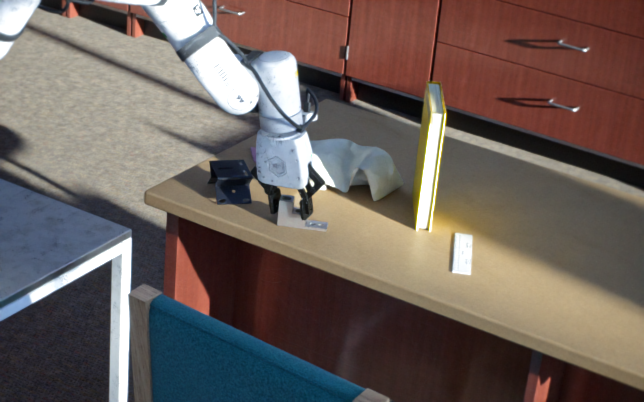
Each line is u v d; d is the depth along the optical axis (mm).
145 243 4124
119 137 4798
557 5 4590
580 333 2327
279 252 2563
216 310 2981
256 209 2661
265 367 1895
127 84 5240
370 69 5095
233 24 5374
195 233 2813
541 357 2380
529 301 2414
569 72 4650
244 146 2920
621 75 4547
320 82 5331
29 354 3549
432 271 2487
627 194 2839
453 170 2883
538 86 4734
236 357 1921
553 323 2351
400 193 2767
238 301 3022
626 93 4559
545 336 2311
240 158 2864
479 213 2711
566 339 2307
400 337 2808
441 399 2803
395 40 4992
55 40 5619
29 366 3500
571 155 4837
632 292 2467
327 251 2528
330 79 5300
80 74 5301
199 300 2909
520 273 2503
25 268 2368
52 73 5293
